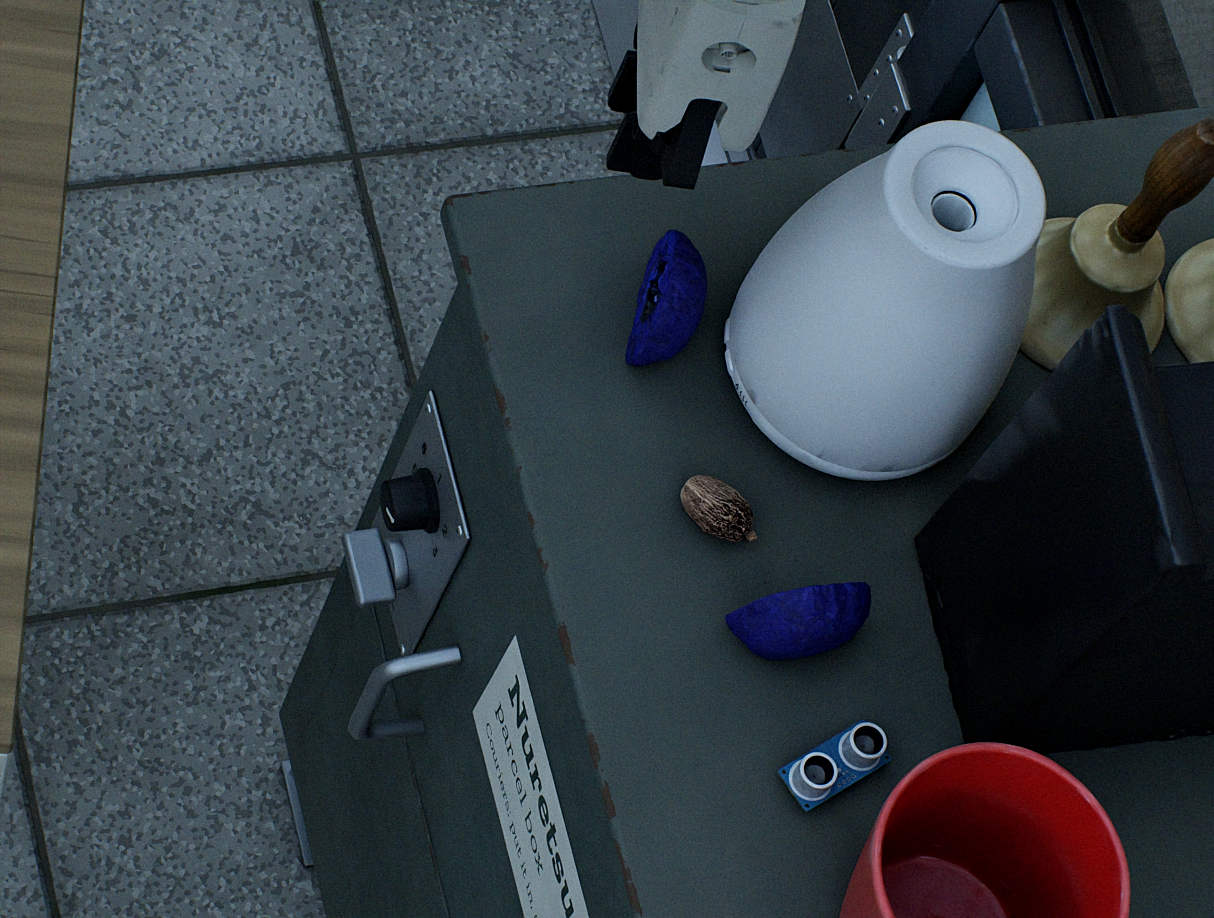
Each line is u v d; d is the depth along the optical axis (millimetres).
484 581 1606
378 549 1731
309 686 1988
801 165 1577
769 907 1423
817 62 2287
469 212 1528
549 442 1490
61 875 2106
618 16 2453
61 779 2131
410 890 1818
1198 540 1274
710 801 1437
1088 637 1342
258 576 2216
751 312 1476
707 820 1433
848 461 1484
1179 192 1462
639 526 1483
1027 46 1966
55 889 2102
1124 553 1304
